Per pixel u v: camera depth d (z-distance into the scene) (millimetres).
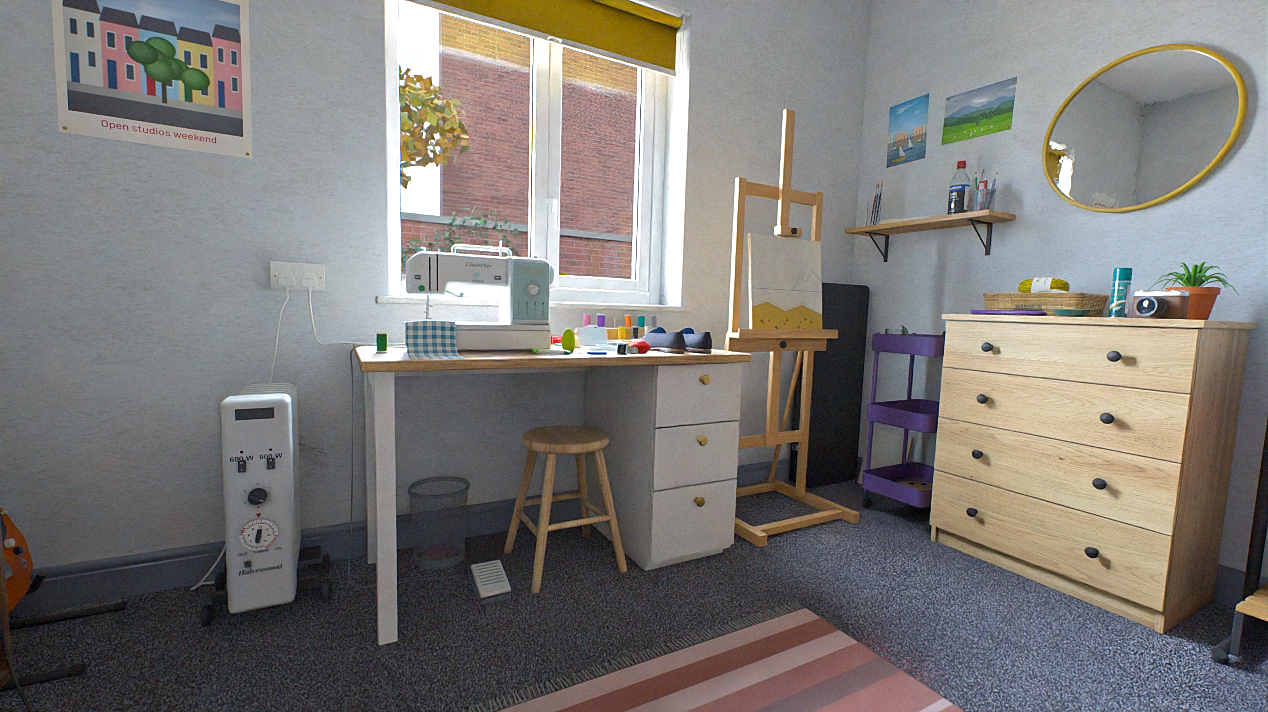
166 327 1579
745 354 1853
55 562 1512
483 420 2057
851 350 2800
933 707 1225
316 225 1735
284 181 1682
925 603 1685
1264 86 1647
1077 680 1342
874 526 2285
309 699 1200
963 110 2428
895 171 2729
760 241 2197
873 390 2449
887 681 1308
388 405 1347
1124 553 1609
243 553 1363
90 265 1488
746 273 2606
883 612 1624
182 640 1395
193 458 1640
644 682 1278
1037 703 1263
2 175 1392
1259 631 1587
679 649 1407
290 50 1658
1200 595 1685
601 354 1649
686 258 2431
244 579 1369
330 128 1728
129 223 1518
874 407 2375
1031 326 1813
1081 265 2058
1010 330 1869
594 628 1498
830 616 1594
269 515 1382
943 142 2508
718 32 2397
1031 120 2195
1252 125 1669
